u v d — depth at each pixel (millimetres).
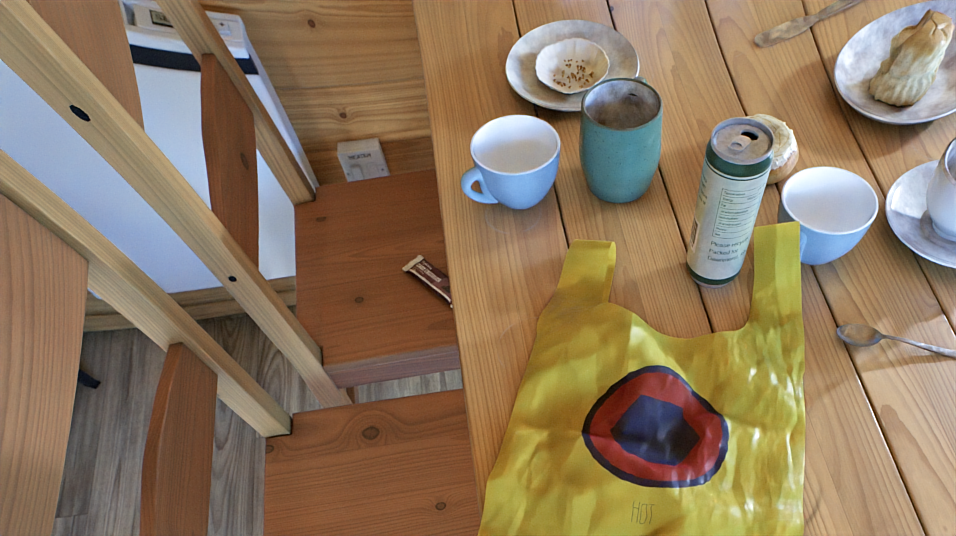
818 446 561
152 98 1080
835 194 635
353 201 1109
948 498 539
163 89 1070
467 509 869
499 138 671
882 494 542
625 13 815
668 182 696
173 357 712
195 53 914
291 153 1057
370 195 1114
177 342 725
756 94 751
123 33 727
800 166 702
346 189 1121
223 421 1473
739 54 779
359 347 982
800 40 783
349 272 1043
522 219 677
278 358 1541
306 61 1127
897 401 578
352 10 1078
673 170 703
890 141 714
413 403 940
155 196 688
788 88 754
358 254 1059
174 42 1026
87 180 1183
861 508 537
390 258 1053
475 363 604
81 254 614
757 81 760
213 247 750
